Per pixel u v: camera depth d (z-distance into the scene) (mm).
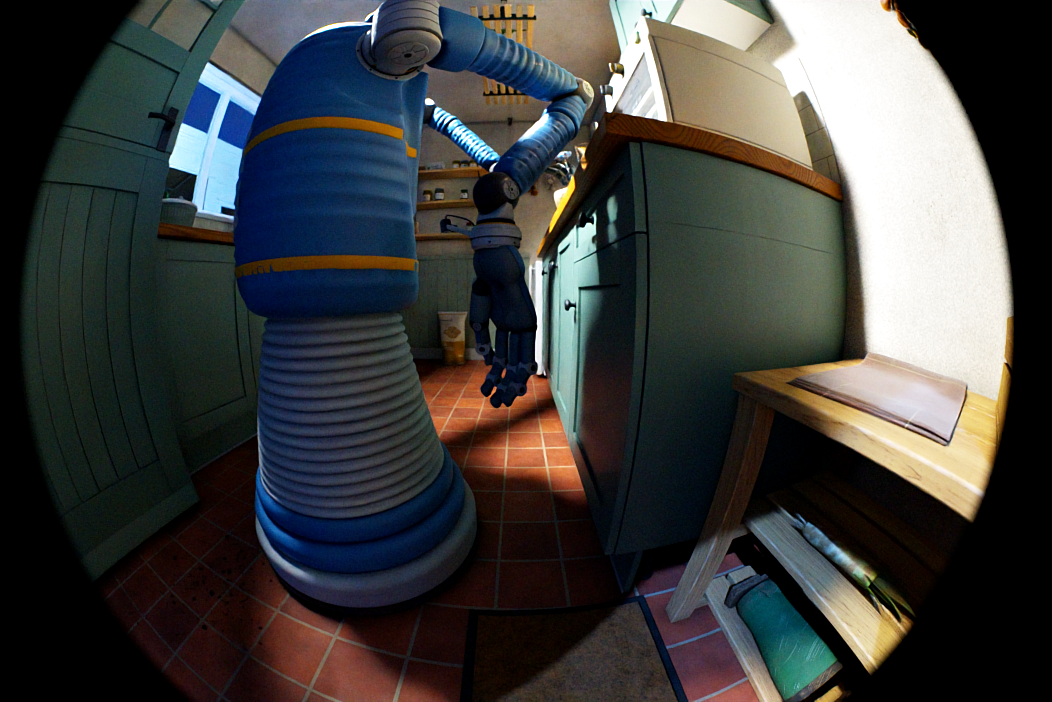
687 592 355
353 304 452
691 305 410
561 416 1122
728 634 247
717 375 421
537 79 520
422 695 224
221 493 603
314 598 356
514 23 1300
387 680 241
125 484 230
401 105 438
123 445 269
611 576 532
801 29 254
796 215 389
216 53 630
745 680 147
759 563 384
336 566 379
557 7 1137
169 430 463
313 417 432
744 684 139
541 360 2215
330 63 331
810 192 382
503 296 537
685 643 299
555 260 1329
